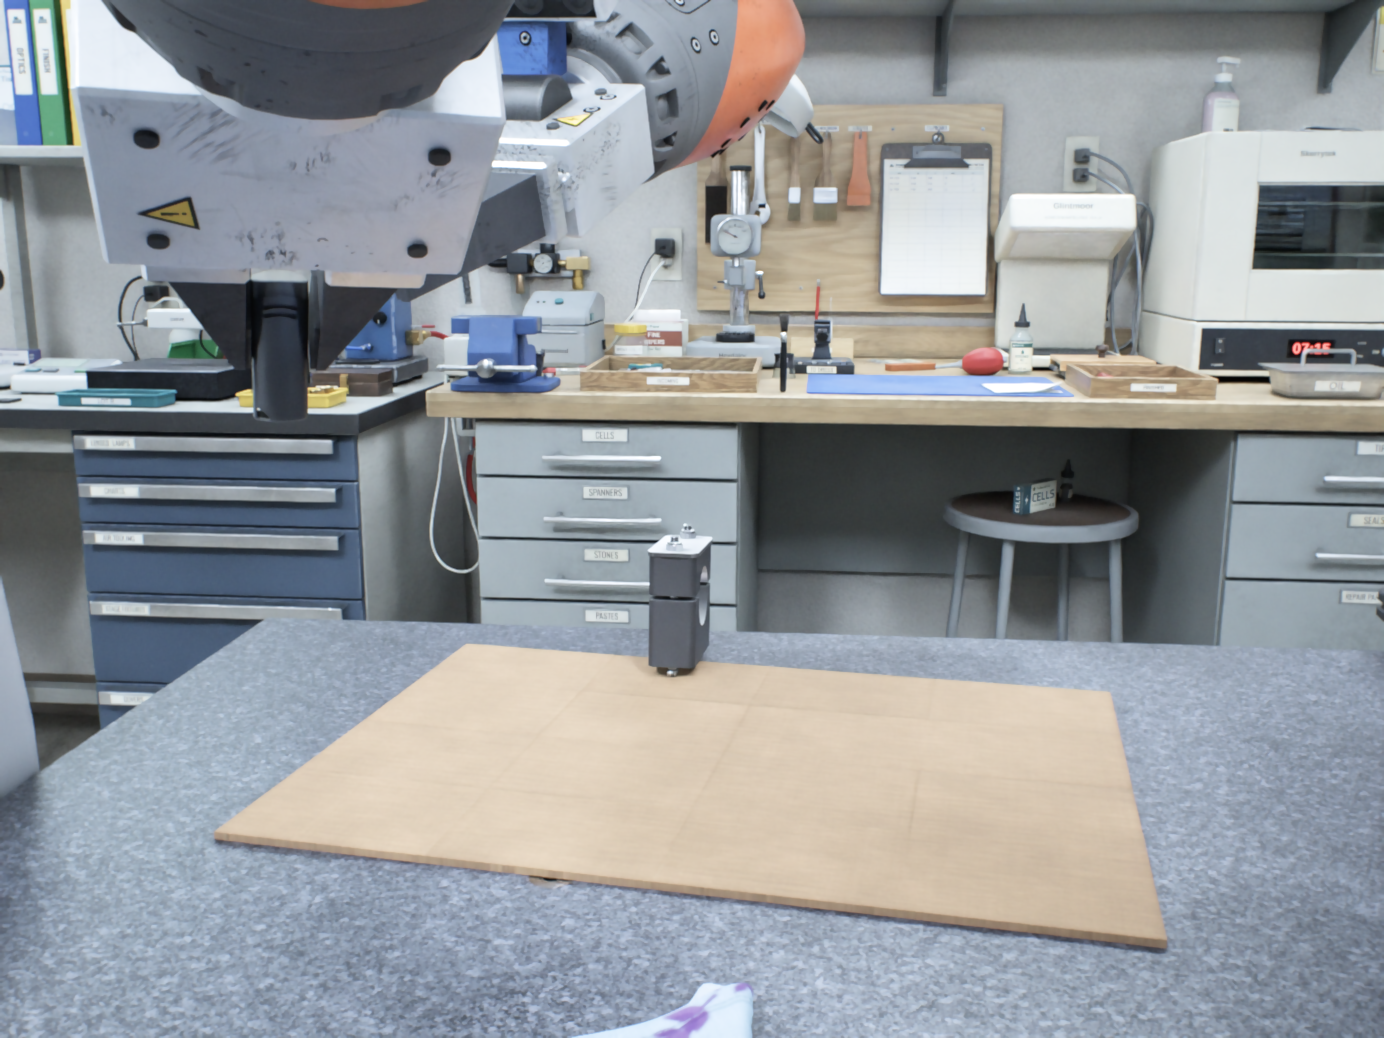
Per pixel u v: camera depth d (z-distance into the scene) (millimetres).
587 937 522
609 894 556
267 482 2297
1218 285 2325
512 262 2844
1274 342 2335
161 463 2307
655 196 2846
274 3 243
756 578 2931
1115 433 2832
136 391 2342
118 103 311
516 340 2149
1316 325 2324
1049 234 2527
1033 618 2965
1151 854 594
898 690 798
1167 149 2555
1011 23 2709
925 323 2851
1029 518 2368
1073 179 2749
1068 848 591
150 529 2323
